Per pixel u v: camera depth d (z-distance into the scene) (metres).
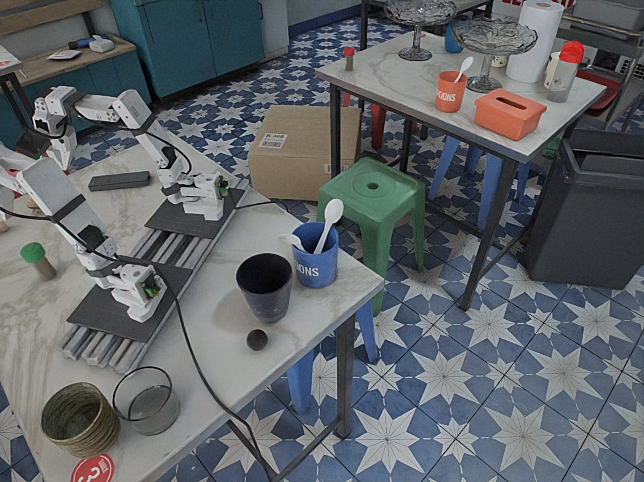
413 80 1.415
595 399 1.361
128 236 0.891
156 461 0.565
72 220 0.619
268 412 1.363
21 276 0.814
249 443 1.149
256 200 0.968
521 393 1.387
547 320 1.593
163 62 2.730
